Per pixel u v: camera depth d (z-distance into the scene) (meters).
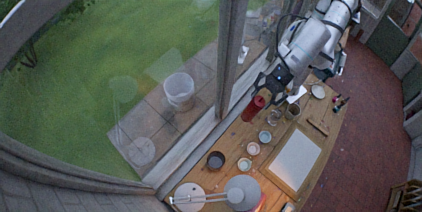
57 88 2.190
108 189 0.442
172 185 0.932
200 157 1.008
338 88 2.134
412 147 1.578
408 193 0.898
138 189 0.667
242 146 0.986
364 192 1.430
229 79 0.722
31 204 0.143
